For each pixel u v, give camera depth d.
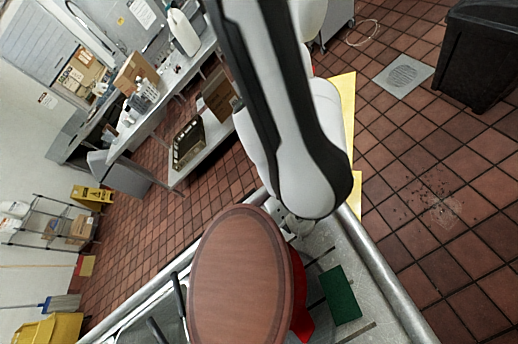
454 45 0.953
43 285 2.419
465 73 0.983
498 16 0.756
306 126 0.140
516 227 0.797
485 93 0.932
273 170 0.180
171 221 2.169
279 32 0.112
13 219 2.292
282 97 0.134
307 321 0.360
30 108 3.147
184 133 2.294
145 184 2.736
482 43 0.853
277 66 0.124
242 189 1.760
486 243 0.825
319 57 1.916
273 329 0.217
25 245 2.412
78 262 2.655
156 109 1.397
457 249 0.864
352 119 0.550
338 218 0.414
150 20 2.479
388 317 0.310
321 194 0.166
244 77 0.136
